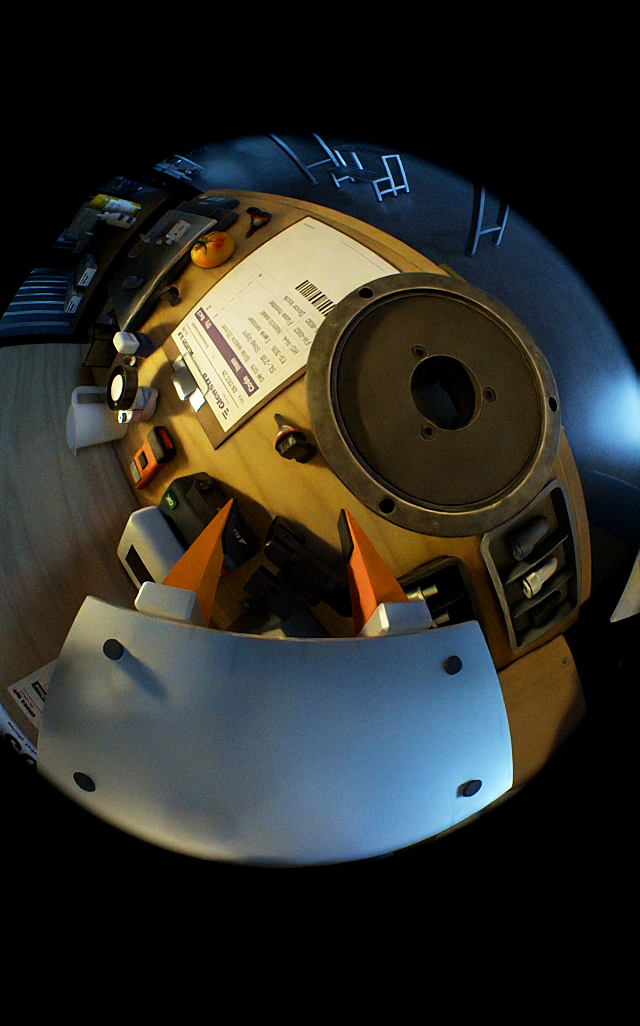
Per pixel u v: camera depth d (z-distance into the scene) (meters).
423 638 0.055
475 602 0.184
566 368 0.449
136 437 0.387
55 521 0.269
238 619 0.347
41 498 0.258
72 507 0.306
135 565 0.272
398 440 0.120
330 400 0.126
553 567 0.138
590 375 0.334
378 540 0.248
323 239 0.166
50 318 0.580
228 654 0.050
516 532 0.166
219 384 0.278
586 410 0.438
